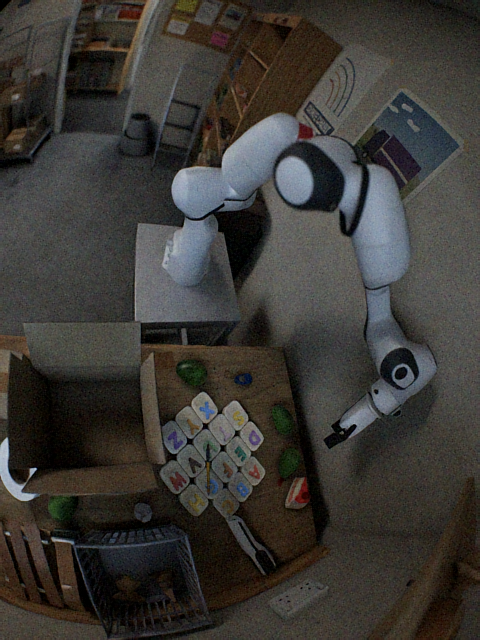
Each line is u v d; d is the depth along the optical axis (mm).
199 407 684
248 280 1593
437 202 524
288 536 648
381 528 612
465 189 432
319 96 956
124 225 1758
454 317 500
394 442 641
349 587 395
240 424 722
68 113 1794
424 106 482
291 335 1161
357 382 802
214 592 458
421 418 570
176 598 382
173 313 746
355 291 829
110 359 472
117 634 187
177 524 516
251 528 608
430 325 569
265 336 1373
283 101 1064
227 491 618
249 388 806
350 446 800
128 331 468
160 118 2128
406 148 589
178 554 467
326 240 964
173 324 756
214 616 359
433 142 492
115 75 2266
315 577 493
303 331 1083
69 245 1419
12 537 197
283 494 708
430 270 567
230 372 793
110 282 1531
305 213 1088
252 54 1110
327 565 541
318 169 289
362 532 677
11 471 288
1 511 224
